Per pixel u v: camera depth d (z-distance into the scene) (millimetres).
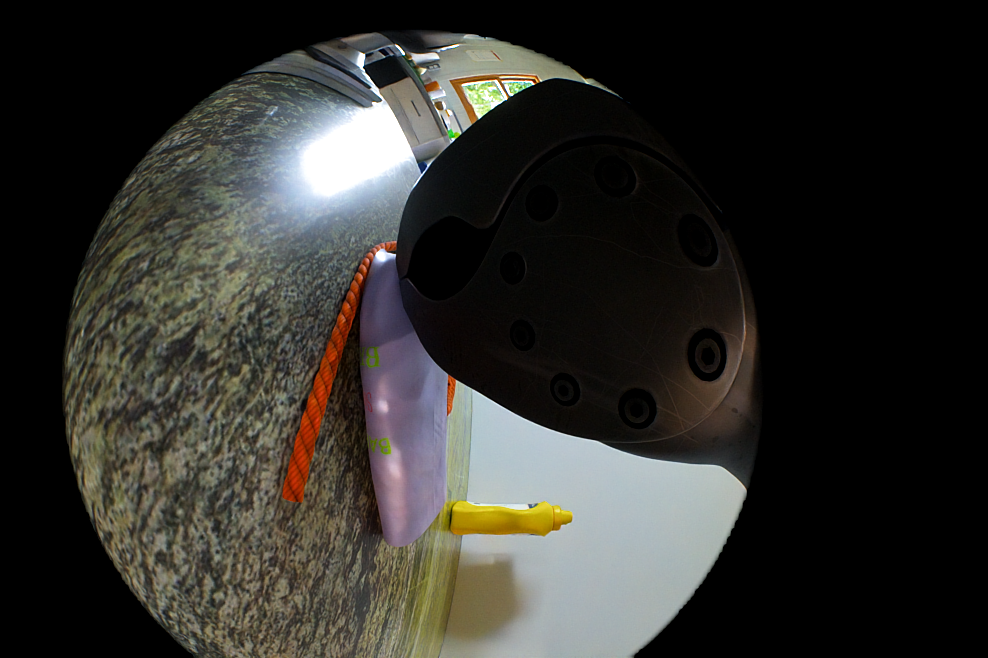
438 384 135
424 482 126
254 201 59
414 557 164
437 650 180
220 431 52
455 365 60
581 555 232
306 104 63
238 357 61
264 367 72
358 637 75
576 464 348
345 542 95
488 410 526
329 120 92
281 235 77
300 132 70
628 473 277
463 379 58
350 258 128
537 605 204
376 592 105
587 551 231
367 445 128
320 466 92
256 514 57
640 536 187
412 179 307
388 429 109
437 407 136
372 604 98
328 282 108
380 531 125
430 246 64
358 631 78
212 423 50
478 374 51
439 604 208
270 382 74
